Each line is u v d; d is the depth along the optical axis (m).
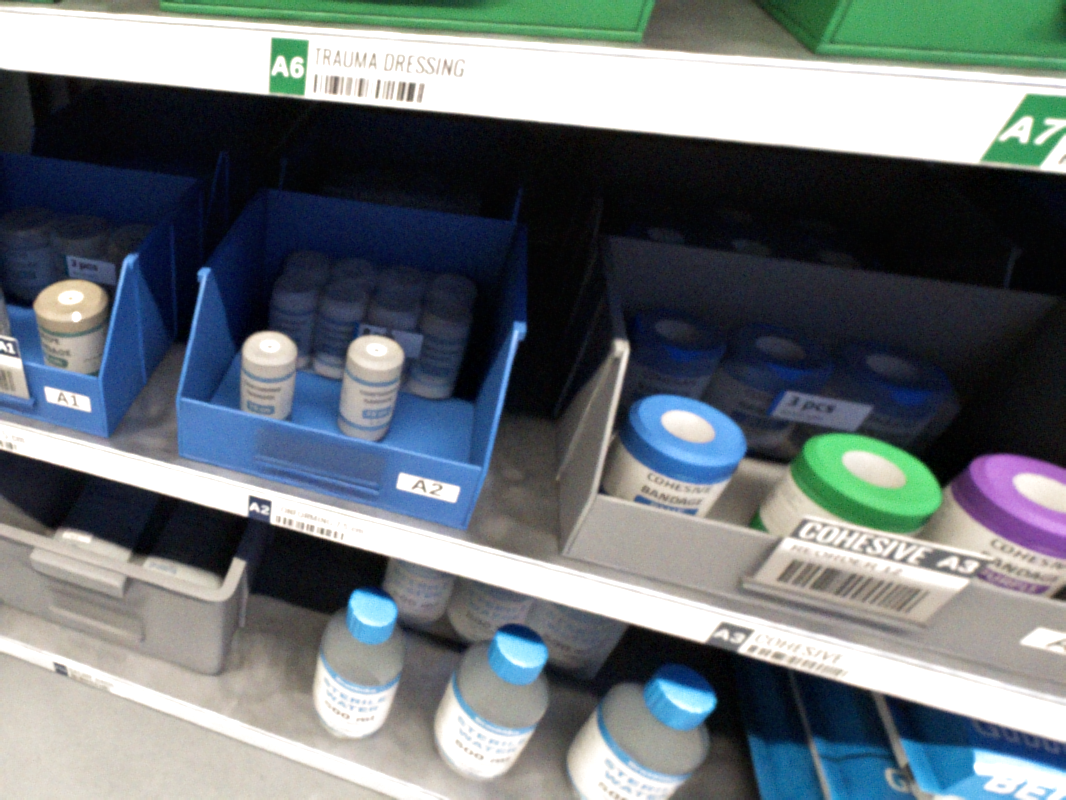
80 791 0.794
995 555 0.380
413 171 0.747
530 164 0.749
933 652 0.388
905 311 0.473
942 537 0.401
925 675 0.383
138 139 0.839
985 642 0.373
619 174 0.680
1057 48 0.233
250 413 0.465
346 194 0.686
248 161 0.731
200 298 0.477
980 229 0.520
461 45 0.284
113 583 0.656
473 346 0.604
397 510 0.468
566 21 0.275
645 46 0.268
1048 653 0.364
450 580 0.735
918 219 0.589
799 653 0.404
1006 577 0.381
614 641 0.777
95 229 0.630
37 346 0.618
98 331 0.540
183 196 0.575
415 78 0.294
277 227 0.602
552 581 0.439
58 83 0.863
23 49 0.350
